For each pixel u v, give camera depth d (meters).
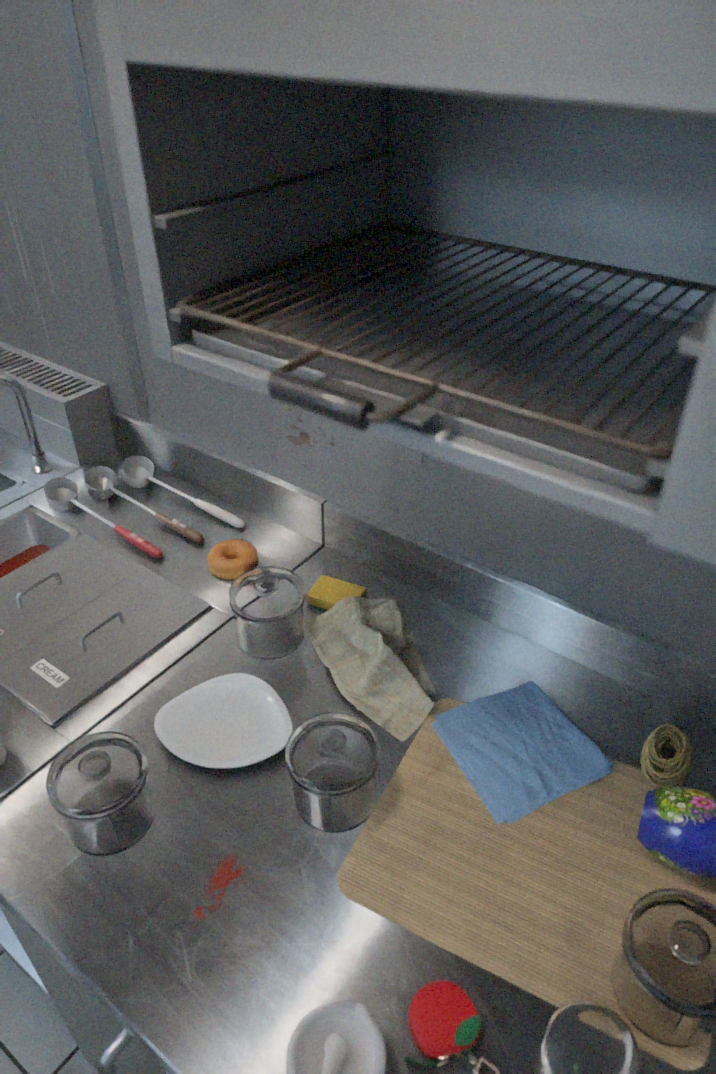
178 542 1.493
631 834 0.987
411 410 0.639
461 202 0.937
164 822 1.005
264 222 0.834
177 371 1.523
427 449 0.645
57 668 1.216
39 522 1.575
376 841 0.979
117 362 1.634
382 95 0.916
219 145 0.748
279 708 1.138
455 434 0.639
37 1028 1.616
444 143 0.913
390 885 0.932
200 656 1.247
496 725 1.123
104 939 0.884
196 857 0.965
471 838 0.982
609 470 0.568
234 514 1.569
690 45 0.400
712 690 1.101
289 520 1.511
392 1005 0.828
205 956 0.869
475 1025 0.791
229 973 0.854
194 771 1.069
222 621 1.313
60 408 1.642
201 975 0.852
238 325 0.721
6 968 1.713
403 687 1.188
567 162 0.840
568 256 0.890
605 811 1.014
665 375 0.724
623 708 1.159
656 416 0.658
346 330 0.707
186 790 1.044
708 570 1.031
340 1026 0.786
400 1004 0.829
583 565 1.153
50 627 1.292
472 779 1.051
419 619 1.317
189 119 0.709
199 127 0.721
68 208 1.478
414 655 1.246
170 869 0.953
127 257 1.443
